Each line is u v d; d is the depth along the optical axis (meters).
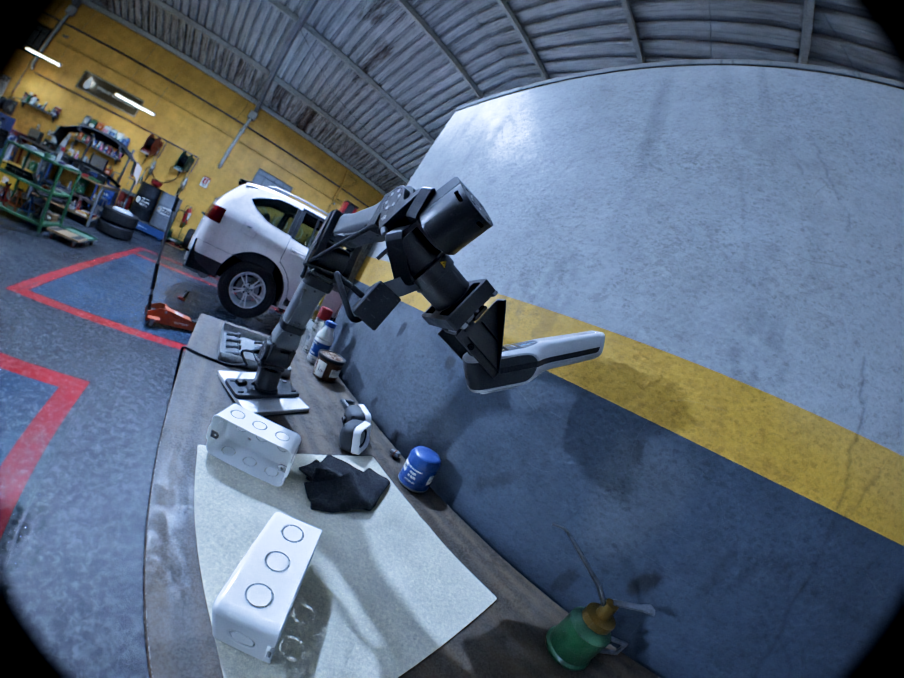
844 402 0.175
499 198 0.756
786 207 0.280
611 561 0.327
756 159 0.323
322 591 0.225
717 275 0.357
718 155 0.380
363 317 0.275
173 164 4.288
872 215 0.155
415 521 0.438
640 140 0.512
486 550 0.434
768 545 0.190
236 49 3.375
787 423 0.232
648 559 0.295
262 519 0.274
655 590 0.266
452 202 0.261
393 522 0.409
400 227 0.318
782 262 0.280
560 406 0.480
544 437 0.479
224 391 0.488
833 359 0.200
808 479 0.185
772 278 0.290
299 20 2.835
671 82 0.478
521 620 0.285
